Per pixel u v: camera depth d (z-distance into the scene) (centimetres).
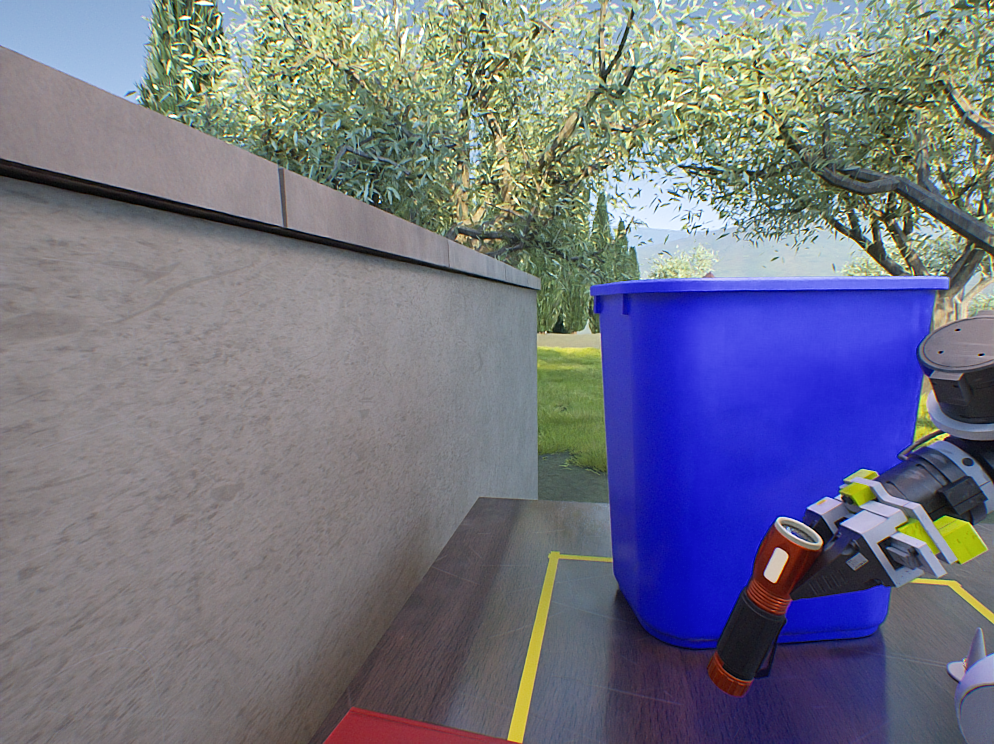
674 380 57.3
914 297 57.5
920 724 50.8
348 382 78.3
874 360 58.1
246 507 55.7
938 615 68.3
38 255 34.8
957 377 38.8
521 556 85.6
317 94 404.6
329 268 72.6
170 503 45.8
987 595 72.8
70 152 34.6
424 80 383.1
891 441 59.7
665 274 2519.3
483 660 60.7
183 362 47.1
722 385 57.0
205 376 49.8
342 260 76.3
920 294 57.6
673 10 391.6
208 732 50.4
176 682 46.6
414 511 106.8
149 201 43.3
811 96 424.2
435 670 59.1
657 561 61.7
